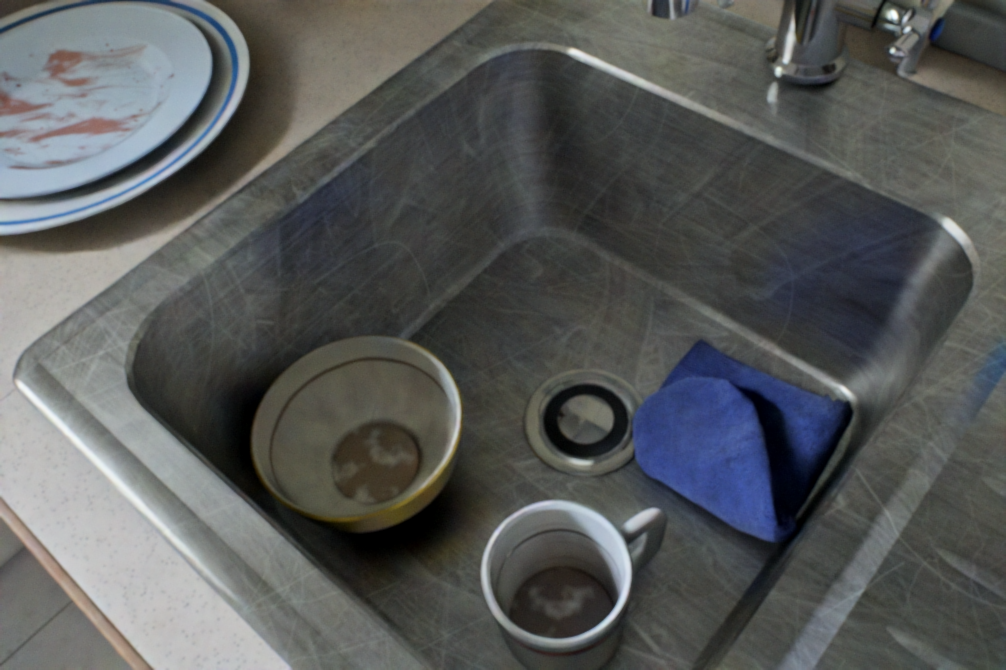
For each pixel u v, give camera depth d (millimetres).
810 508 565
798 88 550
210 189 543
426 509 588
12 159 556
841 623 362
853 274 548
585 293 686
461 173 637
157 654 374
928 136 515
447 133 604
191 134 549
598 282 691
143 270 501
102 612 388
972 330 434
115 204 510
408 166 589
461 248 682
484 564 466
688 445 577
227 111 555
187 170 555
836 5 507
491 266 710
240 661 369
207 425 543
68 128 572
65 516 417
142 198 543
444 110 591
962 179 493
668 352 647
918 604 364
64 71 610
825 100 541
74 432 440
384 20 633
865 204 508
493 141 647
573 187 684
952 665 347
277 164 545
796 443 566
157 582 393
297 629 372
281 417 590
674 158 589
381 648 365
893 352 553
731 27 591
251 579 387
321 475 598
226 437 566
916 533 382
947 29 551
